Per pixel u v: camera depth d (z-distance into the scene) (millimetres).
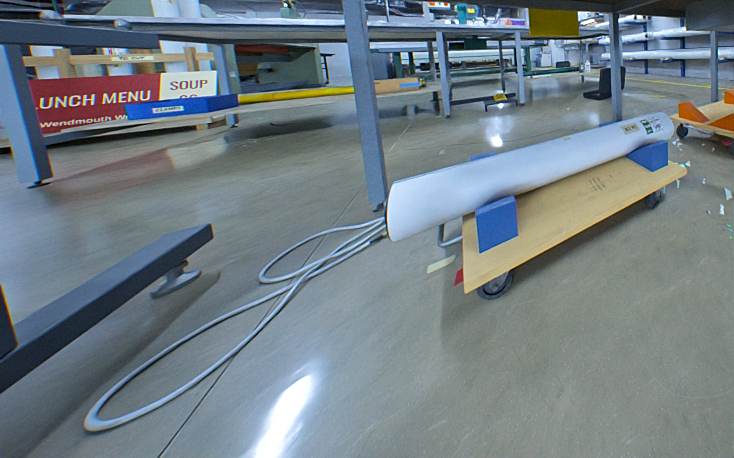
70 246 670
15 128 1025
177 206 846
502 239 459
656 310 429
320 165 1135
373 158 746
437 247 600
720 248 554
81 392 357
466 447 288
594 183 652
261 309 467
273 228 703
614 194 597
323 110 2561
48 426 324
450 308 451
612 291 467
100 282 424
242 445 299
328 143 1454
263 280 524
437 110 2262
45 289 536
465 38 2916
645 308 434
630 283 482
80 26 461
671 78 3815
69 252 647
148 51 2139
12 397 355
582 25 6995
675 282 479
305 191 904
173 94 1997
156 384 362
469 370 360
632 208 711
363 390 343
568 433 295
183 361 389
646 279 488
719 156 1019
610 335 395
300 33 1832
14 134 1025
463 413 316
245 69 3379
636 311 429
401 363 372
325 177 1010
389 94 1837
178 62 2104
